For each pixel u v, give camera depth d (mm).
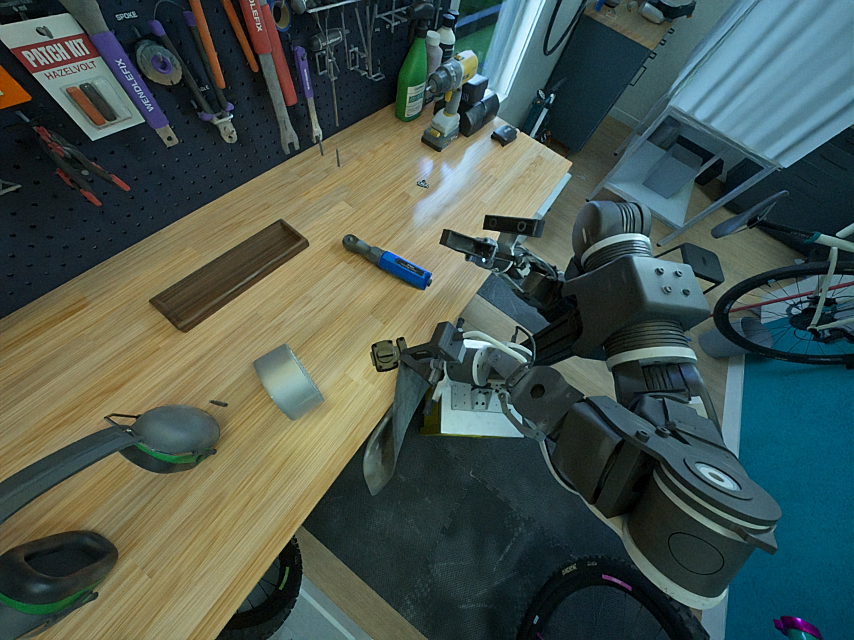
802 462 1315
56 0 312
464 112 832
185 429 346
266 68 482
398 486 1264
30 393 406
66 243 449
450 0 824
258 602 822
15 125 340
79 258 475
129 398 427
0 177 355
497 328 1729
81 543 336
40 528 349
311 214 643
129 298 489
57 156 344
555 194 1956
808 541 1145
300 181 680
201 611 345
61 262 459
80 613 325
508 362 350
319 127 679
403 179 751
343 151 755
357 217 665
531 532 1283
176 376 451
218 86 458
